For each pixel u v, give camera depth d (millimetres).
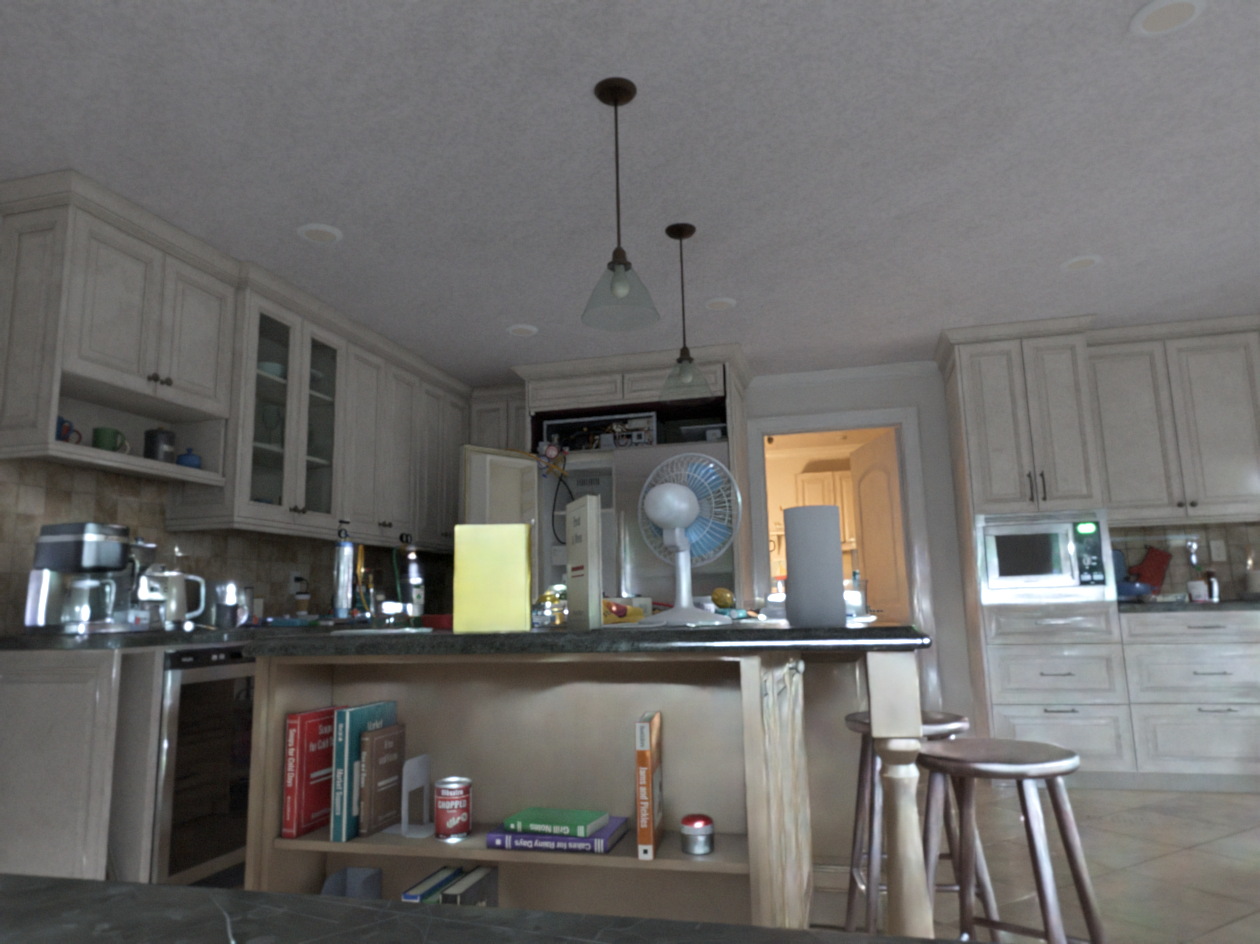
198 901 125
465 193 2999
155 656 2669
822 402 5399
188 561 3610
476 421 5621
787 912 1718
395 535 4628
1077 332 4494
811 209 3184
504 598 1869
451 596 5839
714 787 1724
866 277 3864
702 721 1750
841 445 7947
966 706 4911
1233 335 4544
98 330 2905
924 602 5041
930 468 5168
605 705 1807
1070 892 2741
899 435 5367
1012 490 4445
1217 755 4036
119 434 3295
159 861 2603
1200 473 4487
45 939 112
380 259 3540
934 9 2123
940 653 4991
